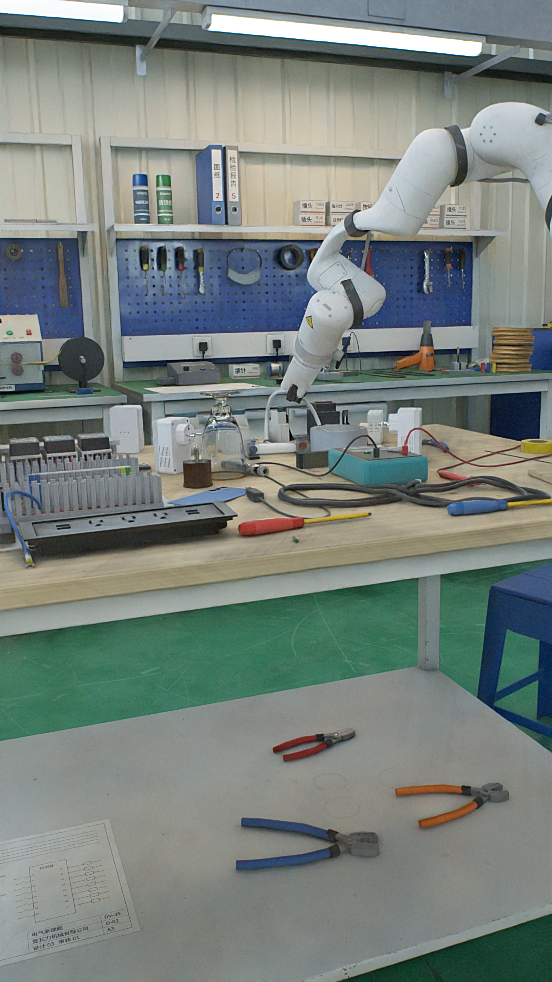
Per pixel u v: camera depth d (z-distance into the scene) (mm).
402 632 2884
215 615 3097
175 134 3648
